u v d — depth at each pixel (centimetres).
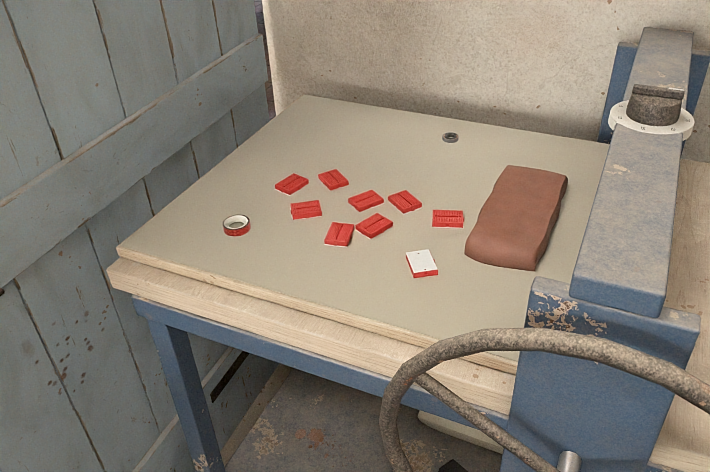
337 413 142.7
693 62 107.4
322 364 85.9
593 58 121.1
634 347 59.5
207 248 95.8
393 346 81.4
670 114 78.9
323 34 142.5
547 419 69.9
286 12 143.3
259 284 88.7
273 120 130.0
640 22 114.2
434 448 134.6
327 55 145.1
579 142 118.3
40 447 105.3
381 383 82.8
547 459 73.6
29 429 102.3
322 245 95.5
